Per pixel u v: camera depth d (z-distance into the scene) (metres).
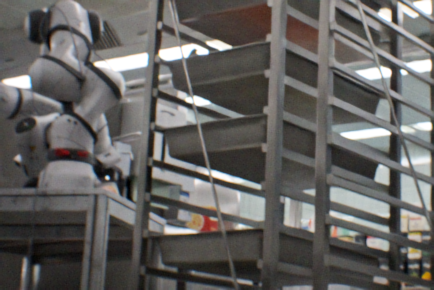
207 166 2.427
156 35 2.611
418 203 8.028
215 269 2.519
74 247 3.780
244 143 2.423
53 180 2.755
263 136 2.402
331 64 2.310
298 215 8.552
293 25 2.630
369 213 2.680
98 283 2.550
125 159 4.270
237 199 5.245
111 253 3.630
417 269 7.676
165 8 8.491
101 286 2.569
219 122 2.465
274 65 2.391
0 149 5.307
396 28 2.600
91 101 2.911
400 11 2.899
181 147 2.517
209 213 2.692
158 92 2.589
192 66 2.554
